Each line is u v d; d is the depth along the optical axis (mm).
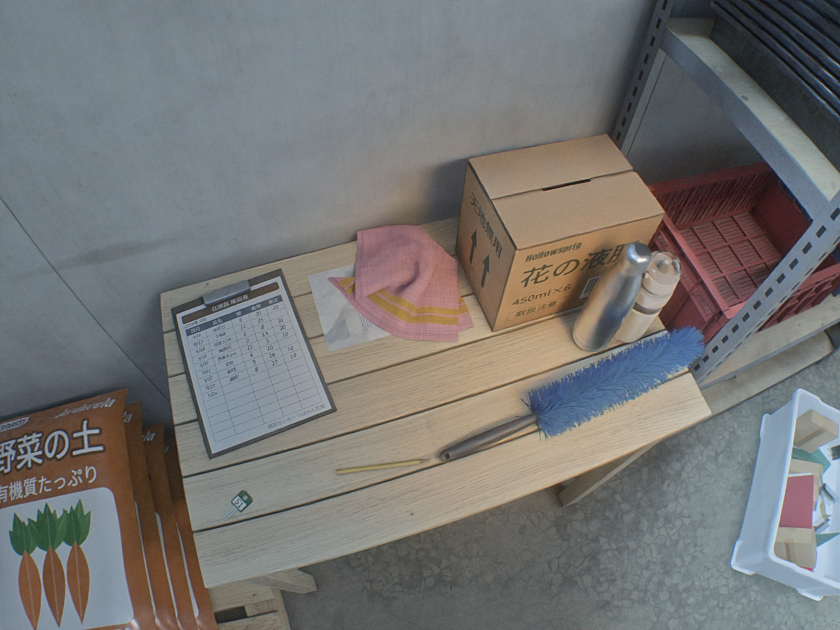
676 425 870
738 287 1187
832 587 1209
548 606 1402
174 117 714
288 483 810
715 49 754
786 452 1421
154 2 559
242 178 860
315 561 750
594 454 845
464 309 981
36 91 582
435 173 1006
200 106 717
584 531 1520
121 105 661
